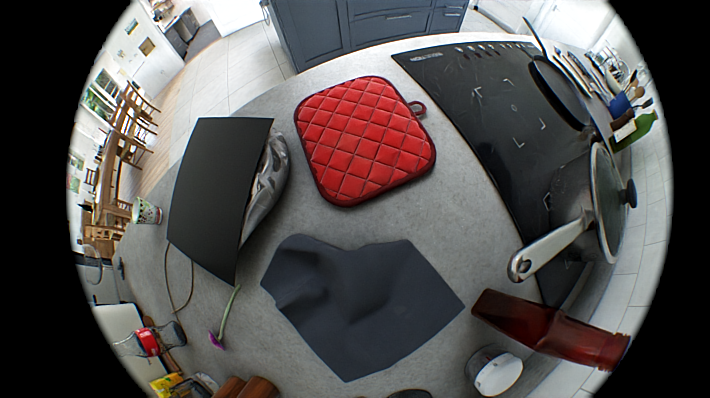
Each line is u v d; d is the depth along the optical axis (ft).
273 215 0.691
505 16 5.249
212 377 0.425
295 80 0.872
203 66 5.447
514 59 0.959
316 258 0.596
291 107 0.821
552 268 0.587
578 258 0.478
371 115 0.756
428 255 0.652
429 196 0.708
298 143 0.769
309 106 0.775
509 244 0.651
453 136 0.775
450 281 0.624
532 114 0.810
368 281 0.565
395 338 0.562
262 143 0.602
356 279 0.545
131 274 0.533
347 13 3.175
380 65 0.890
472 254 0.648
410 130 0.738
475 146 0.742
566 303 0.534
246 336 0.548
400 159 0.705
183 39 6.317
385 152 0.713
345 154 0.711
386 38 4.388
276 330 0.568
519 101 0.830
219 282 0.609
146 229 0.650
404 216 0.690
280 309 0.511
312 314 0.587
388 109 0.764
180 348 0.449
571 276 0.560
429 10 3.722
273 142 0.625
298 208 0.699
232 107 4.491
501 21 5.704
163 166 4.074
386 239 0.669
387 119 0.751
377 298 0.571
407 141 0.725
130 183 3.957
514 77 0.891
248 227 0.574
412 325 0.579
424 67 0.865
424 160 0.709
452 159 0.746
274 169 0.622
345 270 0.544
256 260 0.644
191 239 0.534
